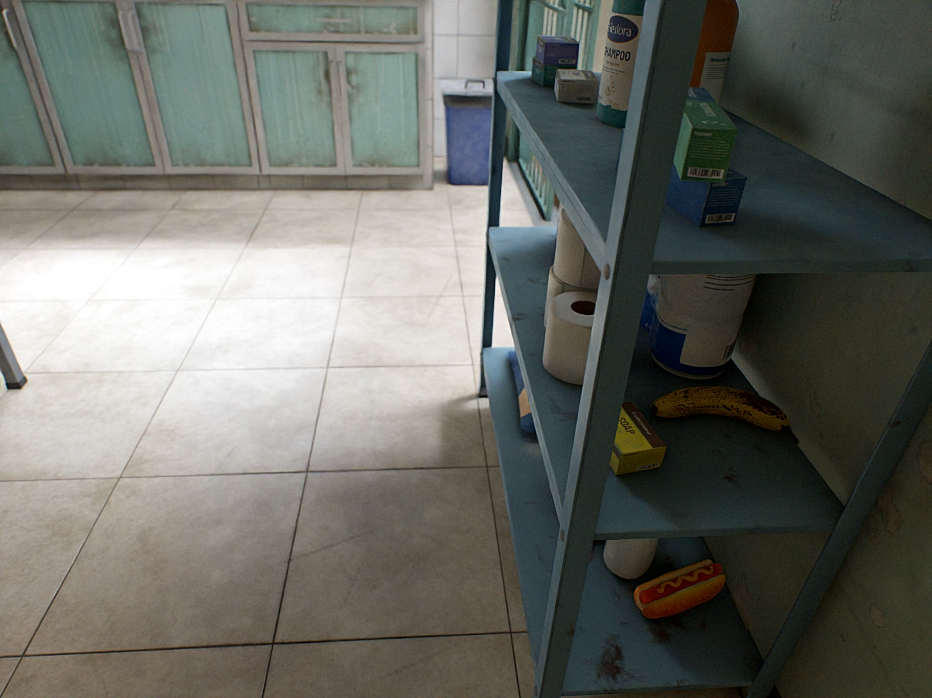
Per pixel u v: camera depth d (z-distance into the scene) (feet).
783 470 2.461
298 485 4.370
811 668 2.622
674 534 2.204
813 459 2.585
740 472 2.446
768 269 1.637
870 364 2.249
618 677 2.810
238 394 5.222
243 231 8.107
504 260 4.031
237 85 8.538
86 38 8.109
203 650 3.347
